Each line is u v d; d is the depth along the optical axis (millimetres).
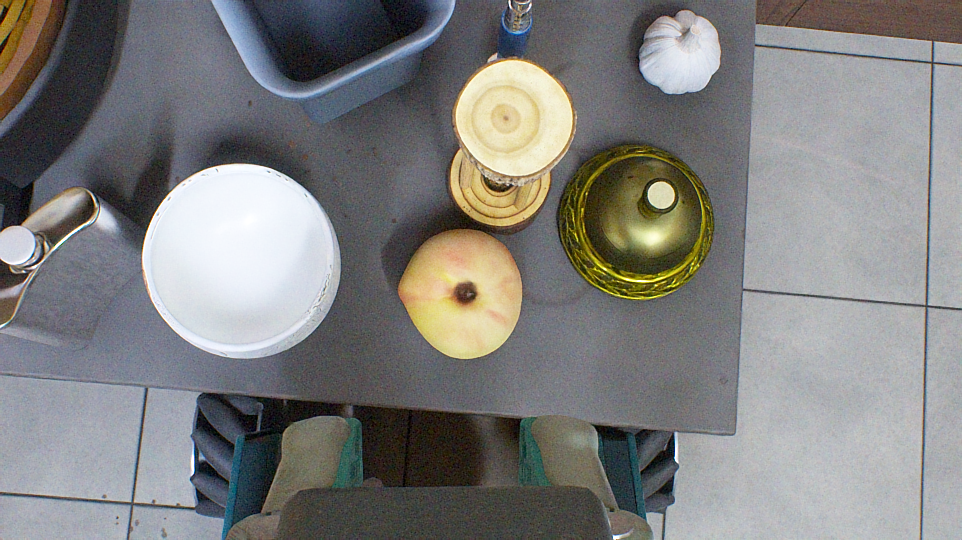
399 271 782
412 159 794
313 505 106
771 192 1344
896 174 1356
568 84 808
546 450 187
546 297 785
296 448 187
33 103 685
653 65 779
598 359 781
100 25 739
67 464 1255
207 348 695
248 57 653
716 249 796
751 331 1319
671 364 783
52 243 630
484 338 715
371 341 774
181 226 742
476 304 713
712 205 801
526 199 748
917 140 1364
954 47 1383
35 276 628
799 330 1322
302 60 795
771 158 1350
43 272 635
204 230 756
